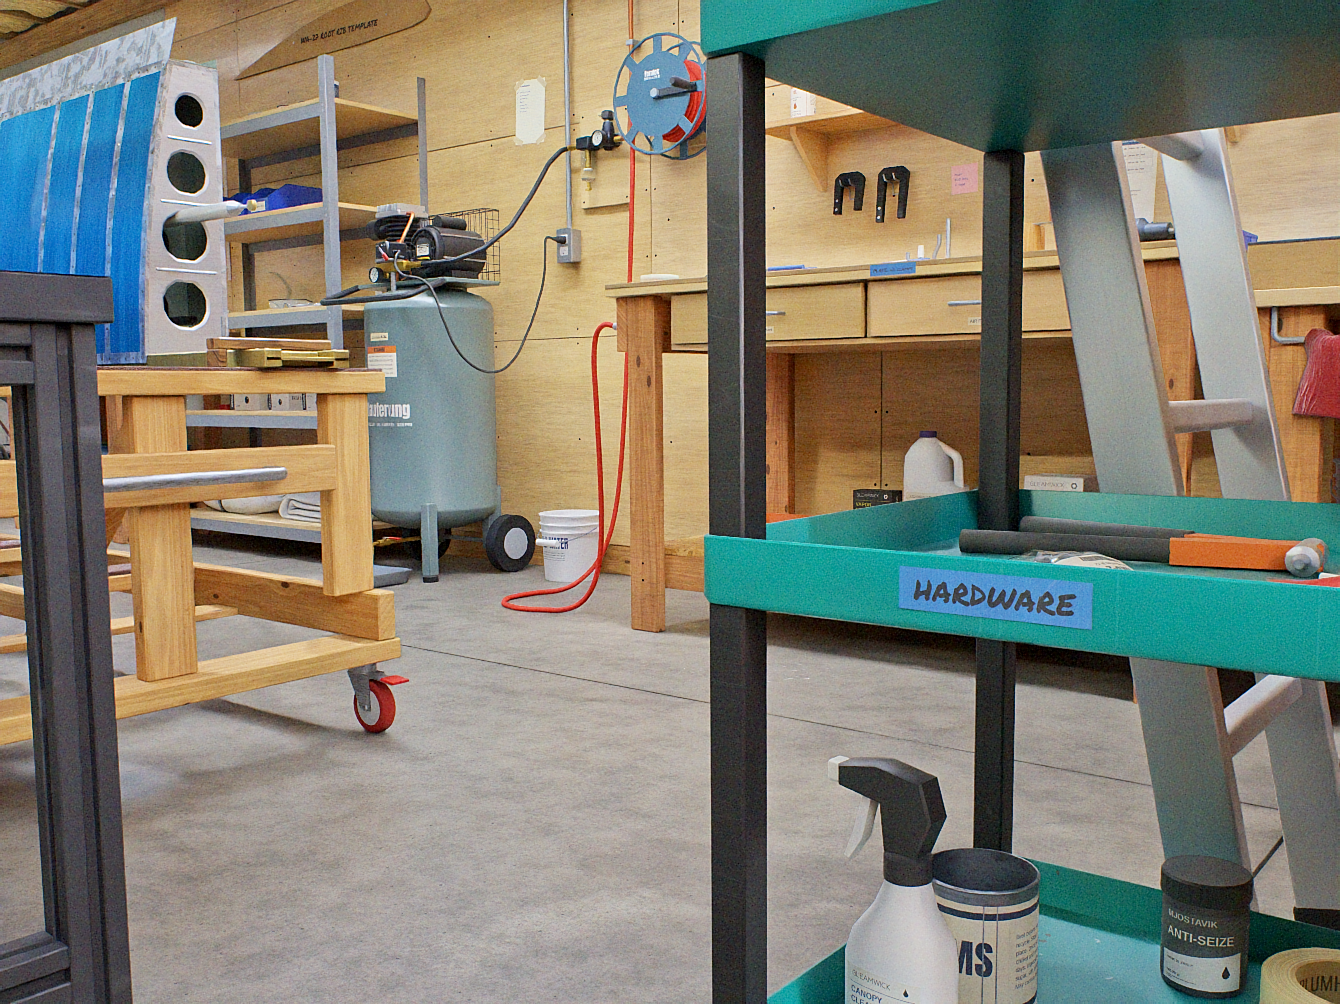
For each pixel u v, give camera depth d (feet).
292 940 4.667
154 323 7.450
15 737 5.750
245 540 17.304
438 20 14.904
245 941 4.661
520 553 14.113
